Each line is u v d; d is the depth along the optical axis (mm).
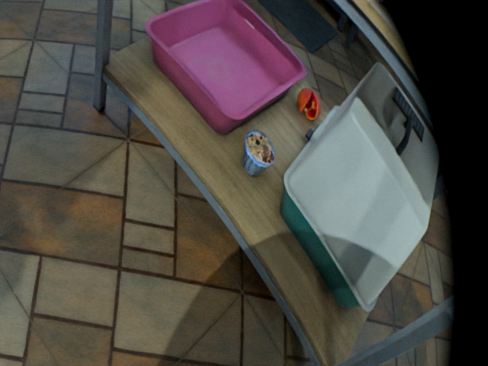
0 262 1040
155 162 1095
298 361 880
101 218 1053
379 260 555
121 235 1034
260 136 818
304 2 1361
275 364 888
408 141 434
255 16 932
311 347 743
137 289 986
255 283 959
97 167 1103
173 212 1042
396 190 457
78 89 1201
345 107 597
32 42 1291
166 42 997
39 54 1267
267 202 844
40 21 1329
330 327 733
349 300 686
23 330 980
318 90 1165
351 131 513
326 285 764
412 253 917
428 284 869
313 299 759
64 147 1133
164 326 951
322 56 1232
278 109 932
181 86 935
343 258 655
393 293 888
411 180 449
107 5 830
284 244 807
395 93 513
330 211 646
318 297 759
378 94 516
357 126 495
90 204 1069
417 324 397
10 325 987
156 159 1098
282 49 901
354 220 590
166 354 930
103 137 1134
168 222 1034
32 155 1133
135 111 991
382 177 481
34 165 1122
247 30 991
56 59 1253
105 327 965
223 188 864
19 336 977
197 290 970
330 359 711
